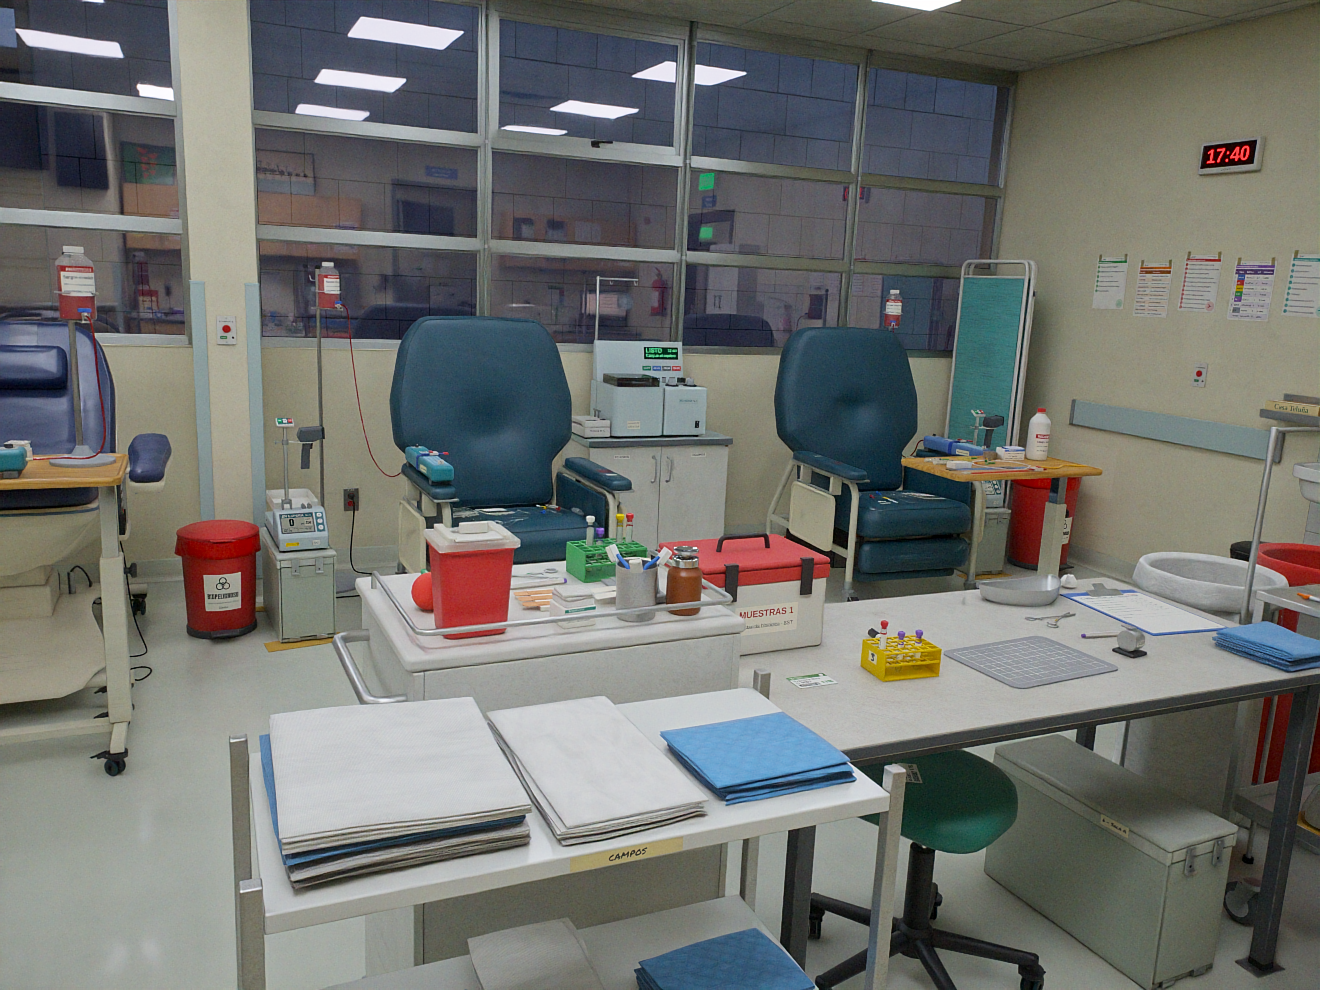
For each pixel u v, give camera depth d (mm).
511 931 1552
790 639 2183
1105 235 5788
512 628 1659
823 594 2199
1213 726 2795
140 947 2319
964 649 2234
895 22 5279
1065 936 2514
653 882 1780
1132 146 5603
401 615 1602
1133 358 5646
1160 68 5427
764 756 1375
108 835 2755
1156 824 2335
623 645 1663
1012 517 5938
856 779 1380
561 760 1354
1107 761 2639
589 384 5601
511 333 4652
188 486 4896
